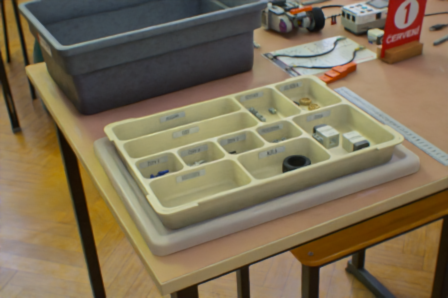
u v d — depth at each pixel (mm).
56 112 1221
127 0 1423
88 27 1395
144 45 1172
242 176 928
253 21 1264
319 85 1150
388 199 930
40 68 1406
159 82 1239
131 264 1919
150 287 1830
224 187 950
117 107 1225
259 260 917
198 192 943
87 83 1166
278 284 1813
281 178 904
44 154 2496
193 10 1499
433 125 1102
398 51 1317
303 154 1006
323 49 1408
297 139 990
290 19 1515
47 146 2548
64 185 2303
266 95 1155
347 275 1829
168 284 809
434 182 961
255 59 1384
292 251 1238
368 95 1211
